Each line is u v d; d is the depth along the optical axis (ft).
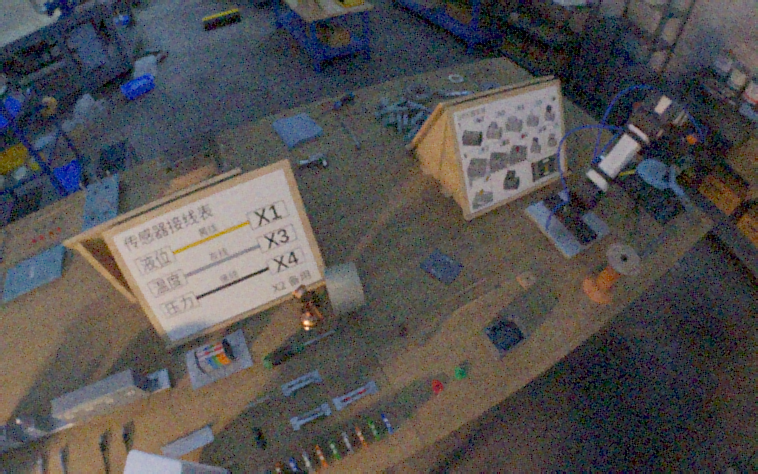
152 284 2.465
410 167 4.000
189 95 10.038
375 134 4.368
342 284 2.673
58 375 2.414
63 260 3.140
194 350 2.665
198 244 2.543
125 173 4.008
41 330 2.656
